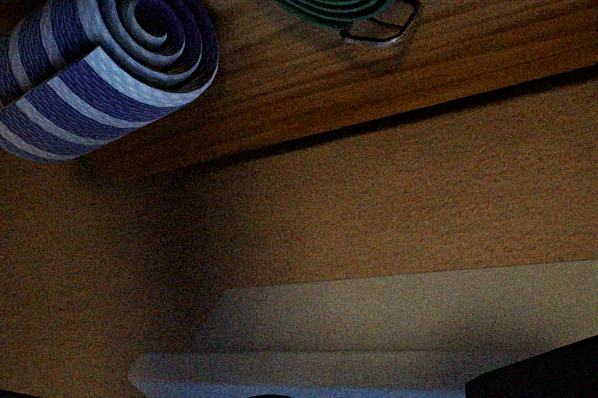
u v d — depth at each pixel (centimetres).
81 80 62.0
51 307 89.3
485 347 47.7
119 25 60.4
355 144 72.5
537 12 52.3
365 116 65.3
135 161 84.2
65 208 104.3
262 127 71.7
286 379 53.0
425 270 57.2
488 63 56.7
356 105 64.9
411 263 58.5
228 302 66.4
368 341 53.9
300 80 65.6
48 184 113.4
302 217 70.5
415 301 53.5
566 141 56.6
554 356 14.1
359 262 62.1
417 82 60.6
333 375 50.5
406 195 63.6
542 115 59.7
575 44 52.8
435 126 66.9
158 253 82.2
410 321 52.6
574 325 45.0
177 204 86.3
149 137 80.1
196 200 84.2
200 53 63.0
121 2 61.6
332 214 68.1
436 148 65.0
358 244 63.5
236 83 69.2
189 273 76.2
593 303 45.1
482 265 54.2
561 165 55.4
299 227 69.9
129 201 94.0
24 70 67.5
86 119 65.9
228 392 57.8
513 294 48.9
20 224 110.4
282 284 63.5
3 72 69.7
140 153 82.8
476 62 57.0
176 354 62.1
